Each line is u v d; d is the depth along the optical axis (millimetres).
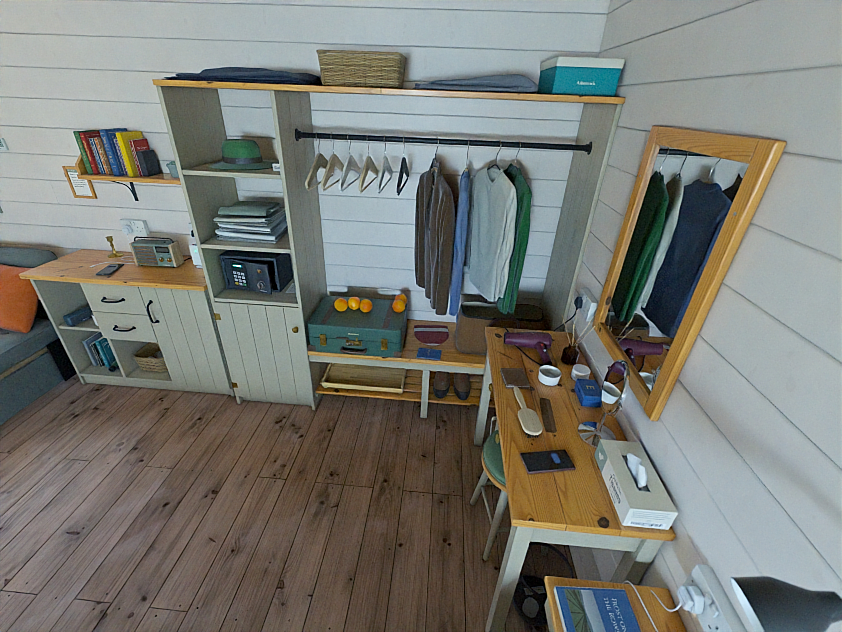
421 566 1622
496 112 1922
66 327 2336
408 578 1580
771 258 766
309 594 1516
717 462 872
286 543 1685
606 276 1524
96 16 1860
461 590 1547
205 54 1901
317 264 2253
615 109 1501
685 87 1093
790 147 741
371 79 1610
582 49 1770
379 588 1543
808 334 679
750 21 865
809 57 716
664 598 988
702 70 1022
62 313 2355
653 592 994
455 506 1867
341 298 2195
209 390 2496
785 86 763
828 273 652
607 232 1545
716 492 868
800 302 698
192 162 1813
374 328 2066
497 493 1937
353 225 2265
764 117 808
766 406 754
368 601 1502
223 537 1698
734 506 815
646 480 1021
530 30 1751
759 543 748
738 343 835
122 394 2469
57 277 2109
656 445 1110
